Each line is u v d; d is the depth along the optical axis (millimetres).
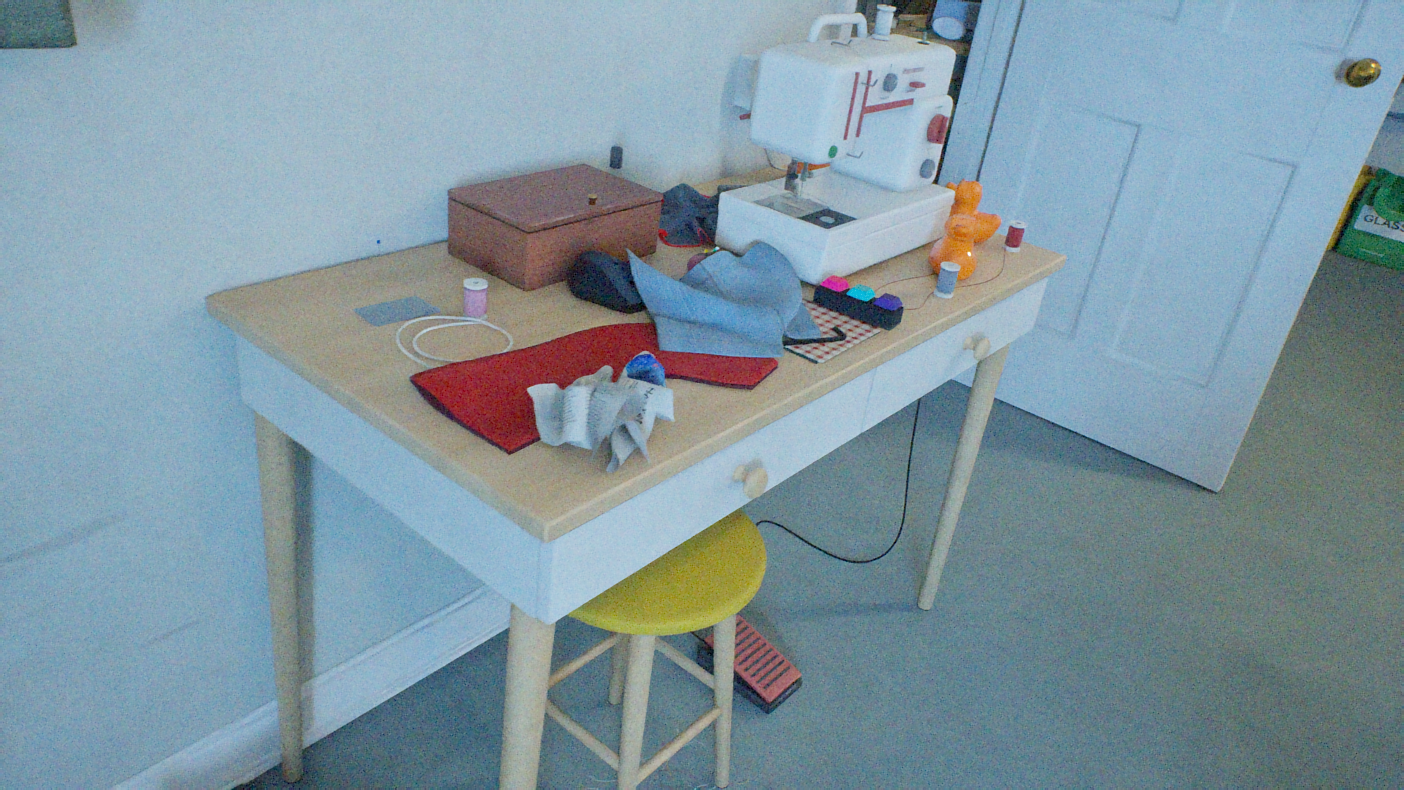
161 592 1226
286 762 1412
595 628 1788
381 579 1511
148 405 1119
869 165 1502
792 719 1658
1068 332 2604
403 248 1303
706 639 1703
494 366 1017
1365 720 1830
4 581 1072
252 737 1414
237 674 1368
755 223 1359
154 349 1099
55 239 978
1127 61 2315
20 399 1011
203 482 1211
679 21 1534
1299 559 2269
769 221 1343
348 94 1158
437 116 1264
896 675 1780
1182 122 2279
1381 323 3739
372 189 1233
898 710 1706
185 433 1167
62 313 1010
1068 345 2603
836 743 1625
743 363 1105
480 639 1714
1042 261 1559
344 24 1121
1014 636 1913
